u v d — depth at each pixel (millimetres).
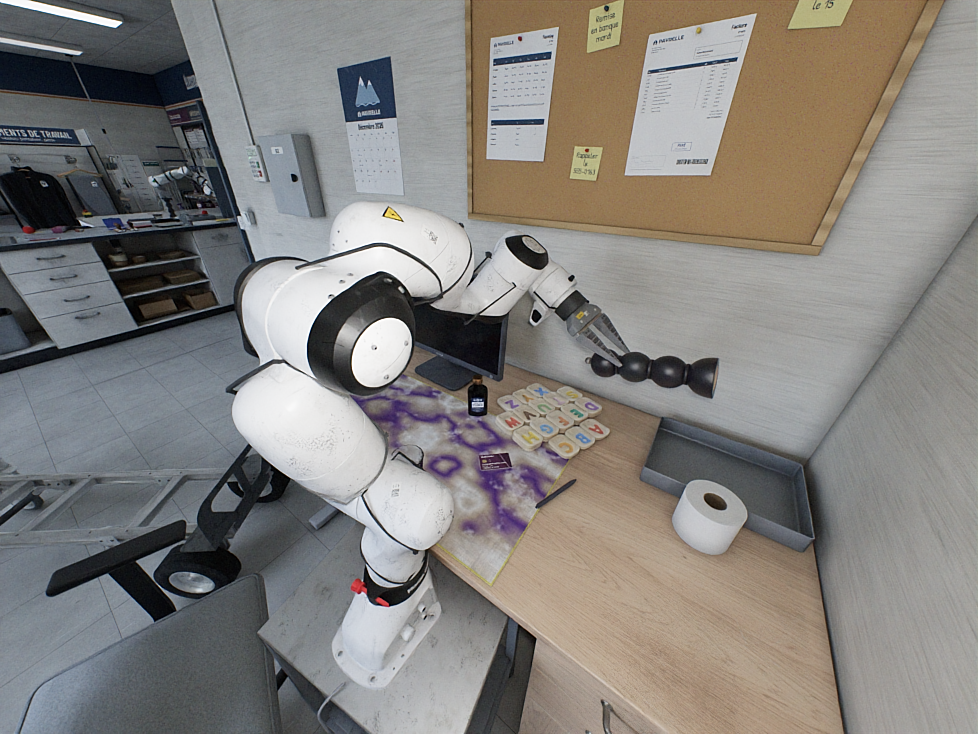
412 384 1228
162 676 729
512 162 1011
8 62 5248
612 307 1028
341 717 897
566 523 755
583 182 920
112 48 5017
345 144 1399
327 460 363
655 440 981
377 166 1345
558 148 922
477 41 931
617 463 909
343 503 413
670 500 809
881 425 644
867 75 588
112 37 4581
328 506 1576
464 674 605
